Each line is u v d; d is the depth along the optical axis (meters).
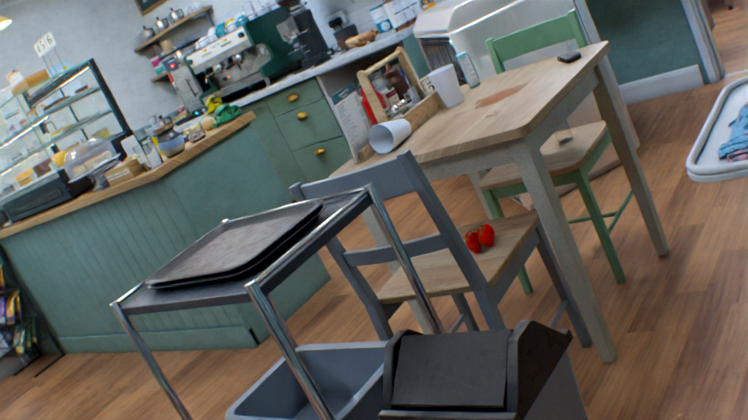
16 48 5.335
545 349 1.388
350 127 2.230
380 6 4.650
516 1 3.162
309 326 3.336
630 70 4.102
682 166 3.063
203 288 1.550
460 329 2.671
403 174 1.698
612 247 2.406
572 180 2.363
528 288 2.662
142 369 3.809
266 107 5.012
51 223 3.981
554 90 1.990
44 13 5.541
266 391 1.905
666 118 3.693
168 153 3.234
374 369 1.836
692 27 3.768
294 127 4.960
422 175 1.691
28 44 5.413
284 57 5.057
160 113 6.228
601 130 2.492
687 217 2.634
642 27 3.939
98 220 3.654
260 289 1.369
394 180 1.712
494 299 1.825
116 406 3.484
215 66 5.205
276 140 5.129
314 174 5.076
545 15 3.177
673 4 3.778
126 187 3.274
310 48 4.895
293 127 4.965
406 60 2.460
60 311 4.512
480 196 2.770
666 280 2.320
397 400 1.484
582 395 1.992
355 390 1.914
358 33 4.762
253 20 4.899
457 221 3.717
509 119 1.920
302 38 4.883
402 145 2.206
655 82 4.038
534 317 2.505
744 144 1.062
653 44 3.951
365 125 2.305
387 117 2.327
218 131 3.381
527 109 1.931
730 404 1.673
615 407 1.878
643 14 3.899
